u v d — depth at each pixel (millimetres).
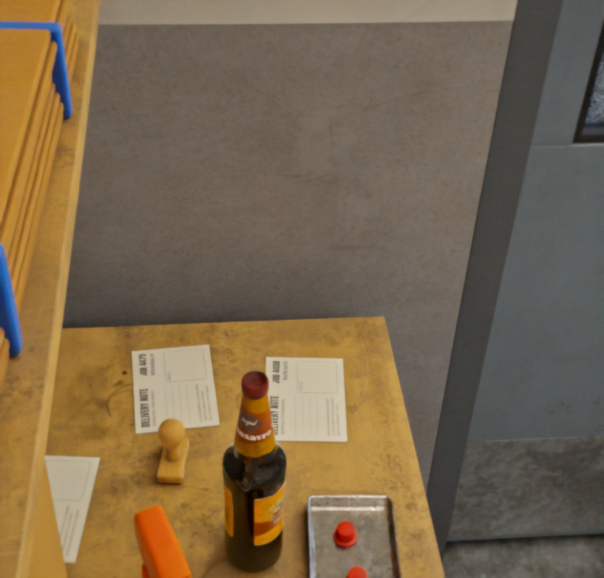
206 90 1288
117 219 1405
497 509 2142
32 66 588
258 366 1368
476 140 1376
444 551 2005
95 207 1389
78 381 1336
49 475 1215
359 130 1348
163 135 1325
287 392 1330
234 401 1318
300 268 1494
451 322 1595
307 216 1432
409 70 1296
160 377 1343
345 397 1330
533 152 1556
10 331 486
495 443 2000
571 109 1512
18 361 496
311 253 1477
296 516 1184
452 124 1355
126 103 1290
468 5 1246
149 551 828
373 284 1528
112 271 1465
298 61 1273
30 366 493
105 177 1359
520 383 1895
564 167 1580
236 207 1411
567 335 1824
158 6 1210
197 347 1389
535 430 1988
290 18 1235
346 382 1351
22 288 522
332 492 1212
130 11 1211
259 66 1273
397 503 1203
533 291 1746
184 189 1383
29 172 569
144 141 1328
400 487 1221
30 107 559
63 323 1521
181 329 1418
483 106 1342
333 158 1373
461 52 1287
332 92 1307
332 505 1190
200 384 1336
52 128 624
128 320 1529
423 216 1452
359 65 1285
